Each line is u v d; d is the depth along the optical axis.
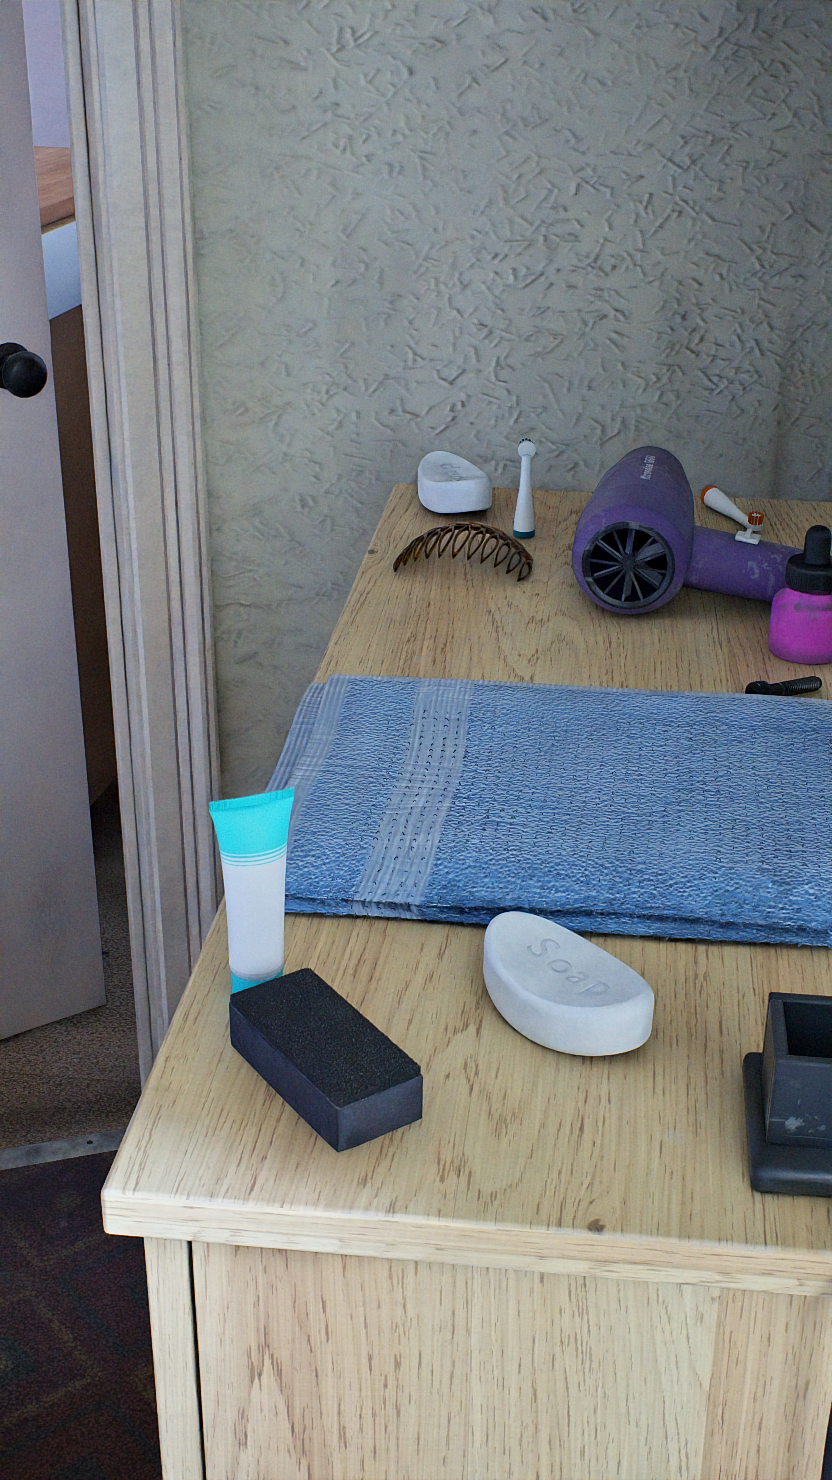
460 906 0.878
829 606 1.159
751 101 1.633
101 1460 1.608
